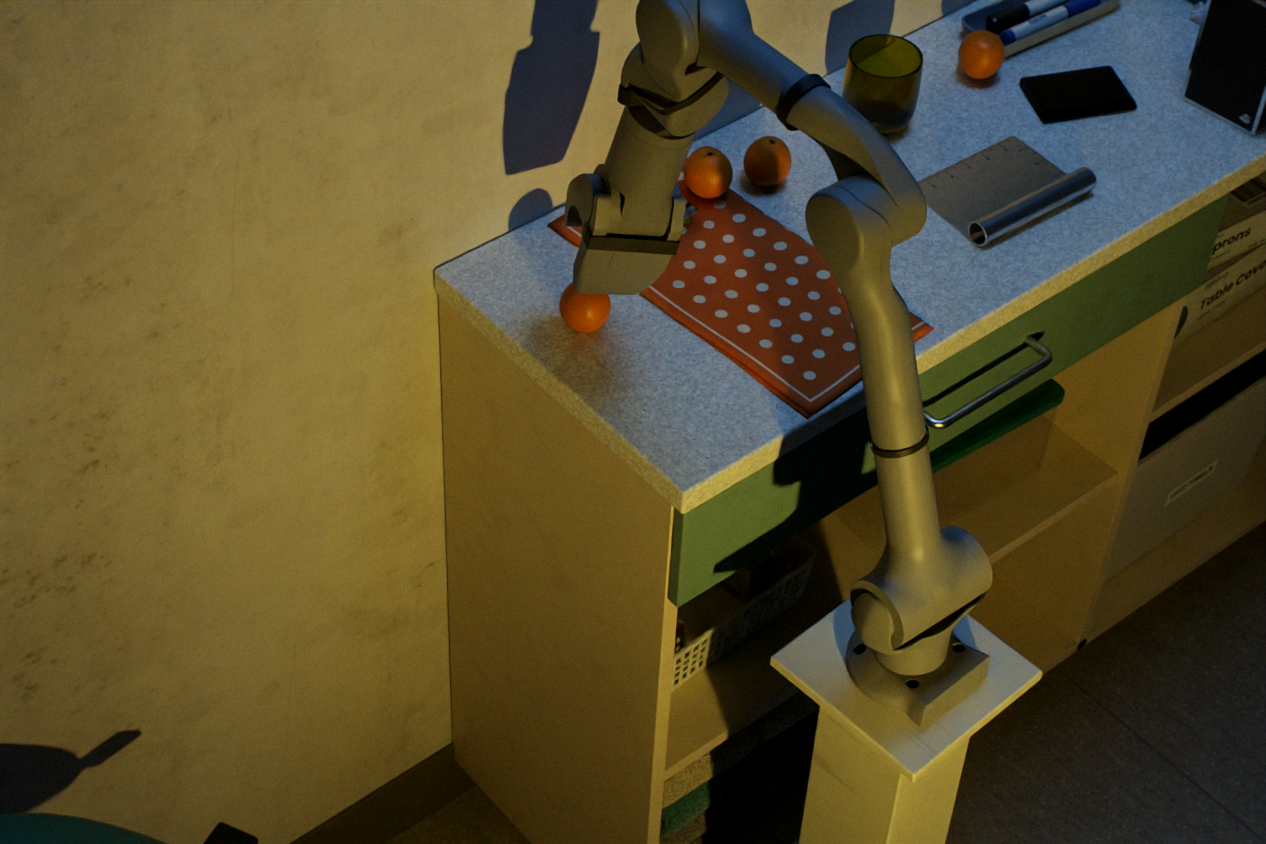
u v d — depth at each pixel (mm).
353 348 2156
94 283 1886
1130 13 2508
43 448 1961
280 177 1957
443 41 1992
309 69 1905
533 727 2485
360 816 2659
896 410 1782
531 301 2134
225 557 2215
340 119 1964
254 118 1896
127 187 1848
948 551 1864
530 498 2229
